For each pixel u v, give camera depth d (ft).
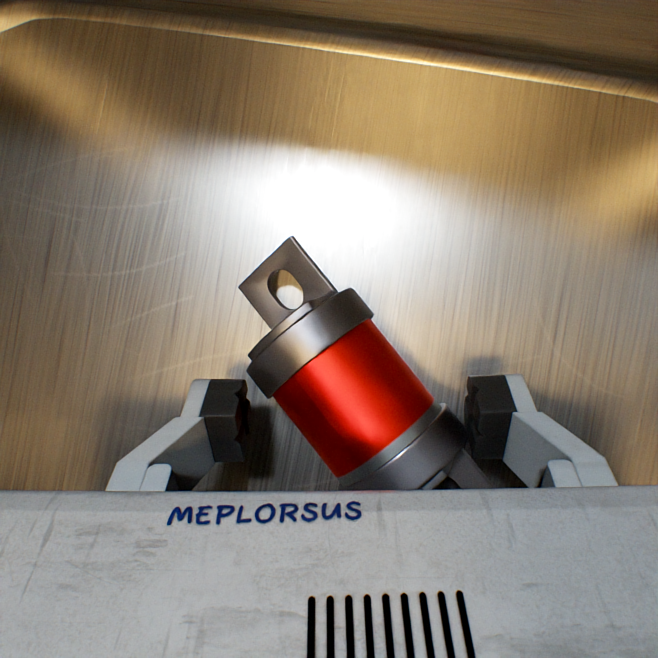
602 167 0.581
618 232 0.578
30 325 0.638
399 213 0.600
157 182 0.627
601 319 0.578
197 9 0.611
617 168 0.579
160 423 0.620
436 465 0.468
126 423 0.624
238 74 0.621
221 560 0.334
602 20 0.503
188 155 0.624
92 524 0.357
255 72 0.619
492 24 0.542
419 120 0.600
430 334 0.594
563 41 0.545
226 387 0.507
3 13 0.645
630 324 0.575
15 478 0.636
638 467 0.571
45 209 0.639
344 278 0.604
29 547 0.345
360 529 0.347
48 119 0.641
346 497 0.370
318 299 0.511
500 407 0.472
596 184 0.581
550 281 0.584
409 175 0.600
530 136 0.589
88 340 0.631
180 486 0.475
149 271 0.625
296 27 0.606
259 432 0.610
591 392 0.577
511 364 0.586
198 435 0.478
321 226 0.608
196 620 0.305
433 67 0.600
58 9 0.640
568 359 0.580
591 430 0.576
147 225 0.627
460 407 0.590
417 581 0.318
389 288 0.600
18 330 0.639
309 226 0.609
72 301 0.633
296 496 0.373
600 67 0.569
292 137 0.613
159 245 0.625
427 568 0.324
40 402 0.635
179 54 0.628
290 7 0.580
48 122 0.641
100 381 0.628
